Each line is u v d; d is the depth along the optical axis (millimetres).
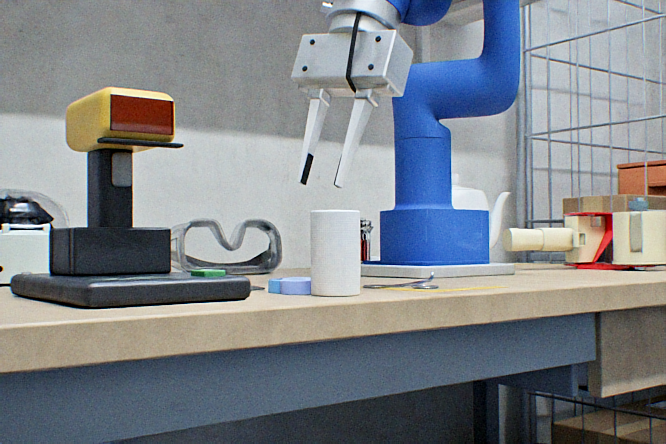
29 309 561
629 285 849
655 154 2161
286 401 619
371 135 1532
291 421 1402
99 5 1202
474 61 1040
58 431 509
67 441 513
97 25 1199
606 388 877
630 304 850
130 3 1232
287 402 619
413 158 1048
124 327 499
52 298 615
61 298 595
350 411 1485
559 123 1899
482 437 1610
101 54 1202
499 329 775
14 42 1123
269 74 1389
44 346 468
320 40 795
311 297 658
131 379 540
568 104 1923
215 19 1325
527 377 938
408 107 1051
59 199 1158
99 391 526
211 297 611
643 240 1137
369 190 1525
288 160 1410
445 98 1041
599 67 2007
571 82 1933
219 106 1326
